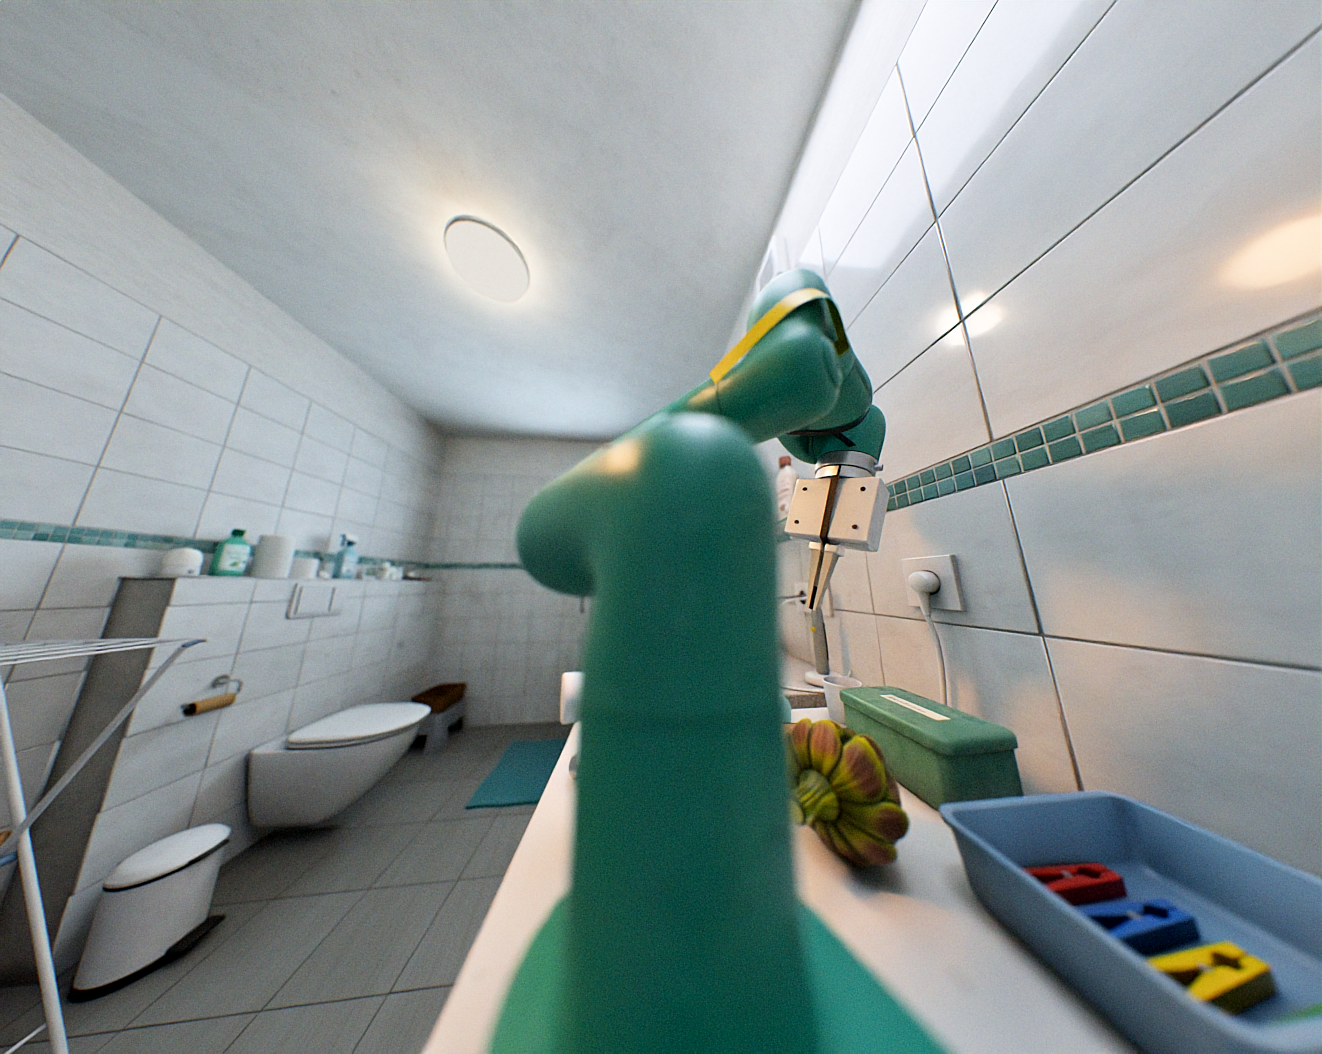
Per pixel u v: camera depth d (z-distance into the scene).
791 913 0.079
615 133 0.881
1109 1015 0.148
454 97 0.815
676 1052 0.064
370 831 1.276
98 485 0.951
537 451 2.729
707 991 0.066
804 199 0.889
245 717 1.184
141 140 0.890
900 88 0.550
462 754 1.854
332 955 0.849
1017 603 0.369
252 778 1.167
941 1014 0.154
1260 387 0.226
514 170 0.959
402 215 1.074
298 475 1.508
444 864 1.123
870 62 0.636
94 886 0.858
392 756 1.311
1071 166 0.328
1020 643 0.366
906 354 0.530
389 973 0.809
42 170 0.859
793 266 0.948
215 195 1.016
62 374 0.889
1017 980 0.167
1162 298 0.270
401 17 0.700
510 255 1.155
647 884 0.072
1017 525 0.371
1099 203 0.308
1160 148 0.272
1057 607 0.334
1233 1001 0.152
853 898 0.211
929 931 0.191
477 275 1.194
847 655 0.667
